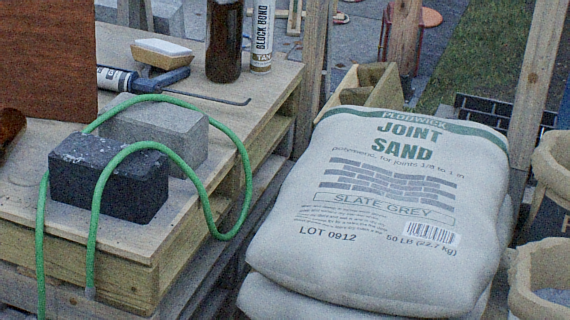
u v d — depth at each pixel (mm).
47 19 1789
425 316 1468
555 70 3797
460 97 2425
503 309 1828
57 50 1818
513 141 2082
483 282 1471
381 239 1497
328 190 1625
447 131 1819
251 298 1590
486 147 1781
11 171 1732
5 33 1828
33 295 1720
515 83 3695
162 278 1643
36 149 1802
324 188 1633
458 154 1741
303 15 4274
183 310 1768
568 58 3899
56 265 1630
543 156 1677
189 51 2088
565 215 1660
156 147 1605
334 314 1510
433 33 4140
